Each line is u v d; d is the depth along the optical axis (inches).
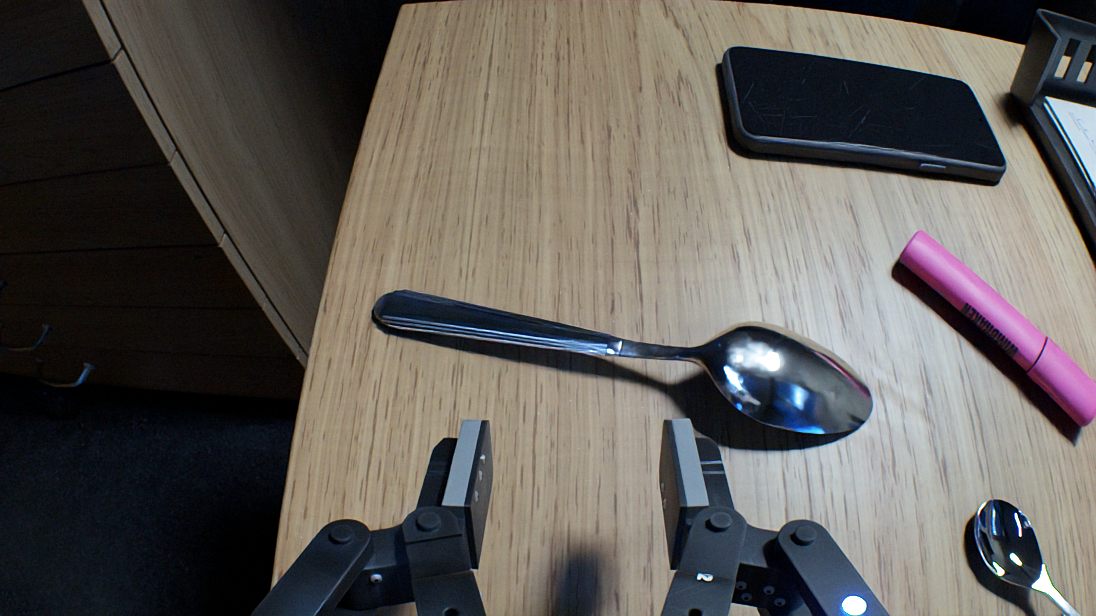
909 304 9.55
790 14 13.98
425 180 11.54
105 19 16.36
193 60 22.04
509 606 7.61
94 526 36.45
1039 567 6.60
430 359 9.61
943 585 7.05
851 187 10.94
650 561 7.81
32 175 21.47
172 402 41.63
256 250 28.54
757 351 8.43
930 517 7.64
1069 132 11.18
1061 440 7.88
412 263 10.57
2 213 23.51
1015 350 8.44
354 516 8.35
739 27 13.67
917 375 8.86
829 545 4.86
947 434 8.28
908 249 9.56
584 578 7.75
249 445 39.73
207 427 40.51
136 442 39.98
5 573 33.91
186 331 31.69
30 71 17.04
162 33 19.67
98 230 24.56
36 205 23.09
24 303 30.42
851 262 10.07
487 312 9.66
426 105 12.65
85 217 23.81
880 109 11.46
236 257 26.70
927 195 10.77
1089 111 11.61
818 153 11.13
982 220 10.38
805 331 9.45
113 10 16.61
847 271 9.98
